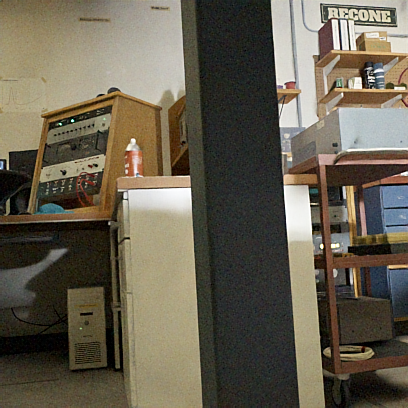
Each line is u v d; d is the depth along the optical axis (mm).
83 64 3182
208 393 271
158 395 1341
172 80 3298
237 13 273
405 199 2800
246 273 259
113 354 2593
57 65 3146
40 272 2881
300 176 1477
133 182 1369
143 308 1356
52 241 2323
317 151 1806
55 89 3128
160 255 1380
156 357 1350
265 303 260
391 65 3455
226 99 266
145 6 3309
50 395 1942
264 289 260
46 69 3129
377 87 3385
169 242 1389
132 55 3256
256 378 255
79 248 2941
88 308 2360
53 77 3133
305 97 3493
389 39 3687
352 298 1920
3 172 2121
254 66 272
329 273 1536
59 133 2639
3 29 3097
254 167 266
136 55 3262
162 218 1392
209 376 267
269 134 270
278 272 263
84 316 2354
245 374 254
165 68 3296
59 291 2893
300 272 1463
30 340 2946
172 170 2604
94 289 2376
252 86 270
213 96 265
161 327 1361
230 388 251
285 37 3506
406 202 2800
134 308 1351
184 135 2317
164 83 3284
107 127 2451
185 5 295
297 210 1480
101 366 2349
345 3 3638
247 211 263
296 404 258
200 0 269
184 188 1414
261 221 264
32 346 2945
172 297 1375
